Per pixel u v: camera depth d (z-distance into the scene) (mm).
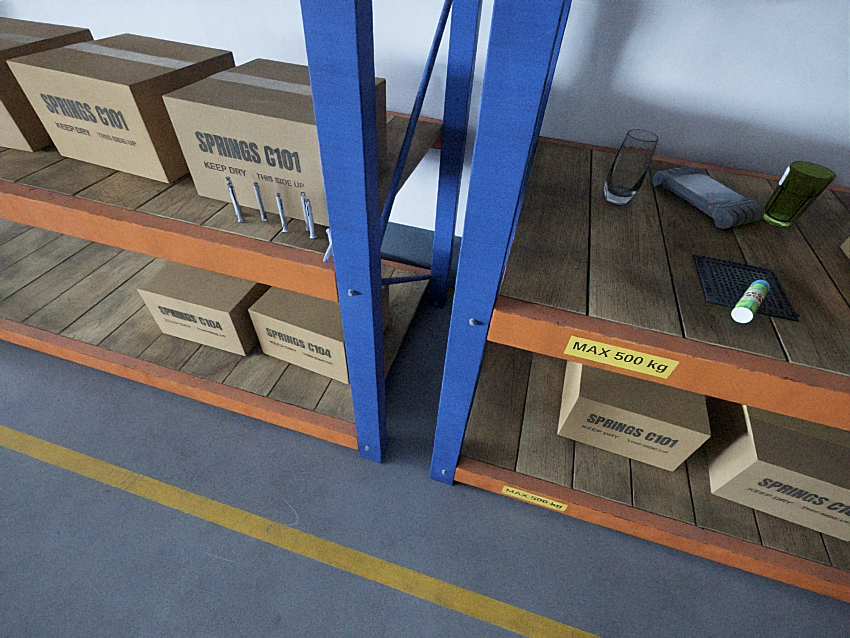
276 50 1353
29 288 1512
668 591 1046
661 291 753
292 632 947
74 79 816
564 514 1166
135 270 1612
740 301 701
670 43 1061
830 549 1025
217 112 740
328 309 1237
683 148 1212
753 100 1091
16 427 1258
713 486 1107
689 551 1067
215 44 1397
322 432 1210
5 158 963
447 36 1190
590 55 1125
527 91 461
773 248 874
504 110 481
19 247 1673
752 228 927
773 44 1008
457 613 989
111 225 835
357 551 1071
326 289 781
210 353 1348
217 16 1334
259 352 1361
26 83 868
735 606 1031
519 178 531
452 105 1209
